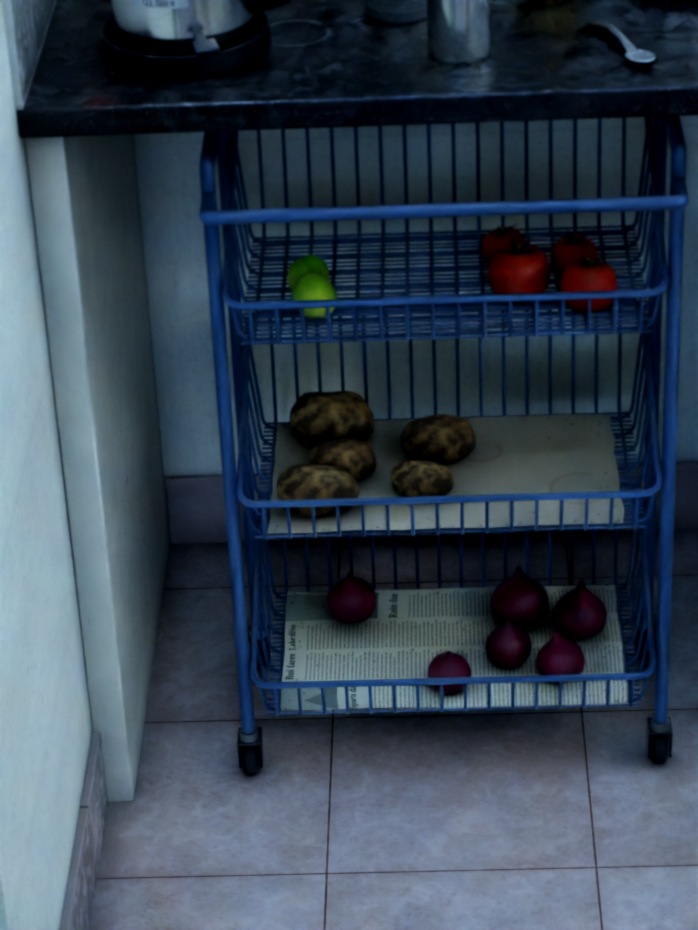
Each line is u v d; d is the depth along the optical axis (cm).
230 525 292.6
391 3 271.5
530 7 275.2
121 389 306.6
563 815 304.0
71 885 281.2
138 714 316.3
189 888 296.1
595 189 327.8
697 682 324.7
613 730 317.2
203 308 338.0
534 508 293.9
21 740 253.9
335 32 271.8
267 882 296.3
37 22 269.1
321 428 304.0
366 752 315.8
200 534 355.9
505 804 306.2
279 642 317.3
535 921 288.7
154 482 339.4
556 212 265.1
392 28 272.0
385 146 325.2
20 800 252.5
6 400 249.6
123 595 304.2
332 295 280.0
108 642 297.2
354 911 291.5
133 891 296.1
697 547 350.3
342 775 312.2
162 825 305.8
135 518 317.7
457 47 262.2
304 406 304.9
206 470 351.4
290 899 293.7
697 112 257.4
